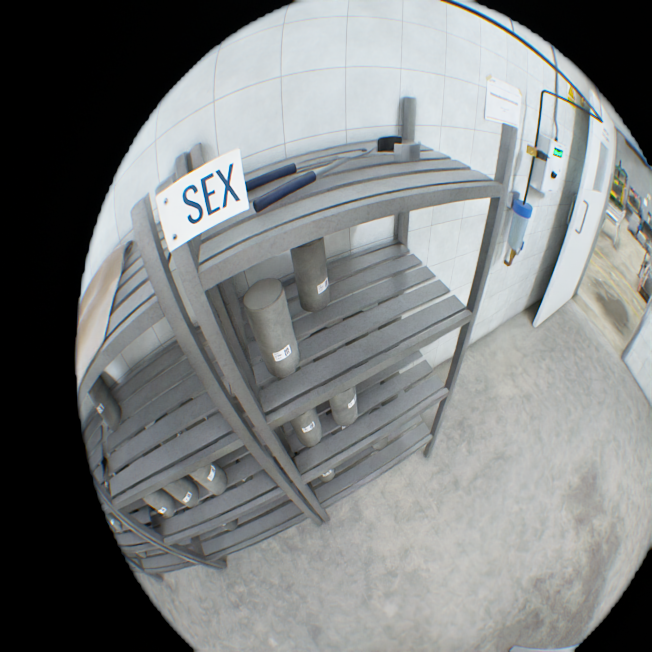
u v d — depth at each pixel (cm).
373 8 36.2
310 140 64.1
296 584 111.7
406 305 82.8
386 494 145.0
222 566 105.1
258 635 87.5
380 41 48.8
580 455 153.0
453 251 130.6
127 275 34.0
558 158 110.3
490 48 58.6
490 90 75.9
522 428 168.2
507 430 167.7
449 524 134.7
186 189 22.5
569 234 156.7
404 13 40.6
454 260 135.4
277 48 37.0
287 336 60.7
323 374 67.7
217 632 78.5
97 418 48.9
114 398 51.1
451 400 180.9
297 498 94.3
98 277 29.6
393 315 80.1
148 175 37.0
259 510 111.9
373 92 62.2
